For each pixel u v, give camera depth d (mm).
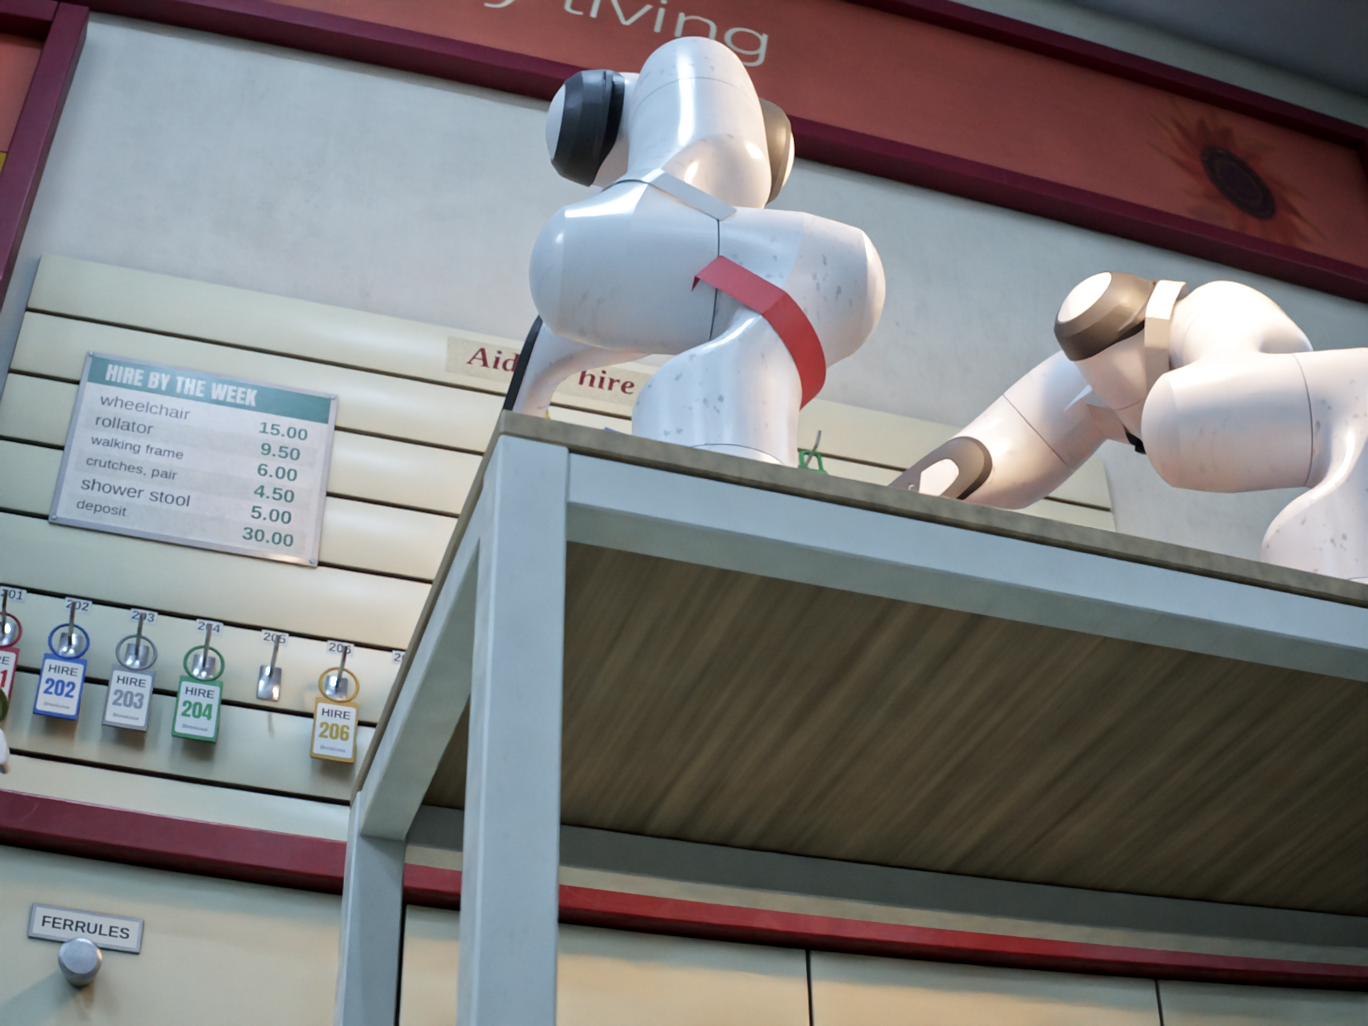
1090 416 1796
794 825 1235
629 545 902
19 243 2202
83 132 2364
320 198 2427
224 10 2515
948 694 1094
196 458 2095
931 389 2582
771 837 1249
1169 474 1431
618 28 2803
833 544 913
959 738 1139
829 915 1281
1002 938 1434
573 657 1051
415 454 2204
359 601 2061
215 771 1883
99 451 2057
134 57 2474
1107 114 3096
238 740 1912
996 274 2775
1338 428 1376
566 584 989
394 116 2563
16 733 1831
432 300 2384
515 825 763
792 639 1039
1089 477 2551
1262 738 1153
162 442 2092
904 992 1401
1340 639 1000
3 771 1653
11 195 2187
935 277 2725
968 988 1421
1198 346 1569
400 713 1060
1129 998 1461
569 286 1246
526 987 722
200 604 1992
